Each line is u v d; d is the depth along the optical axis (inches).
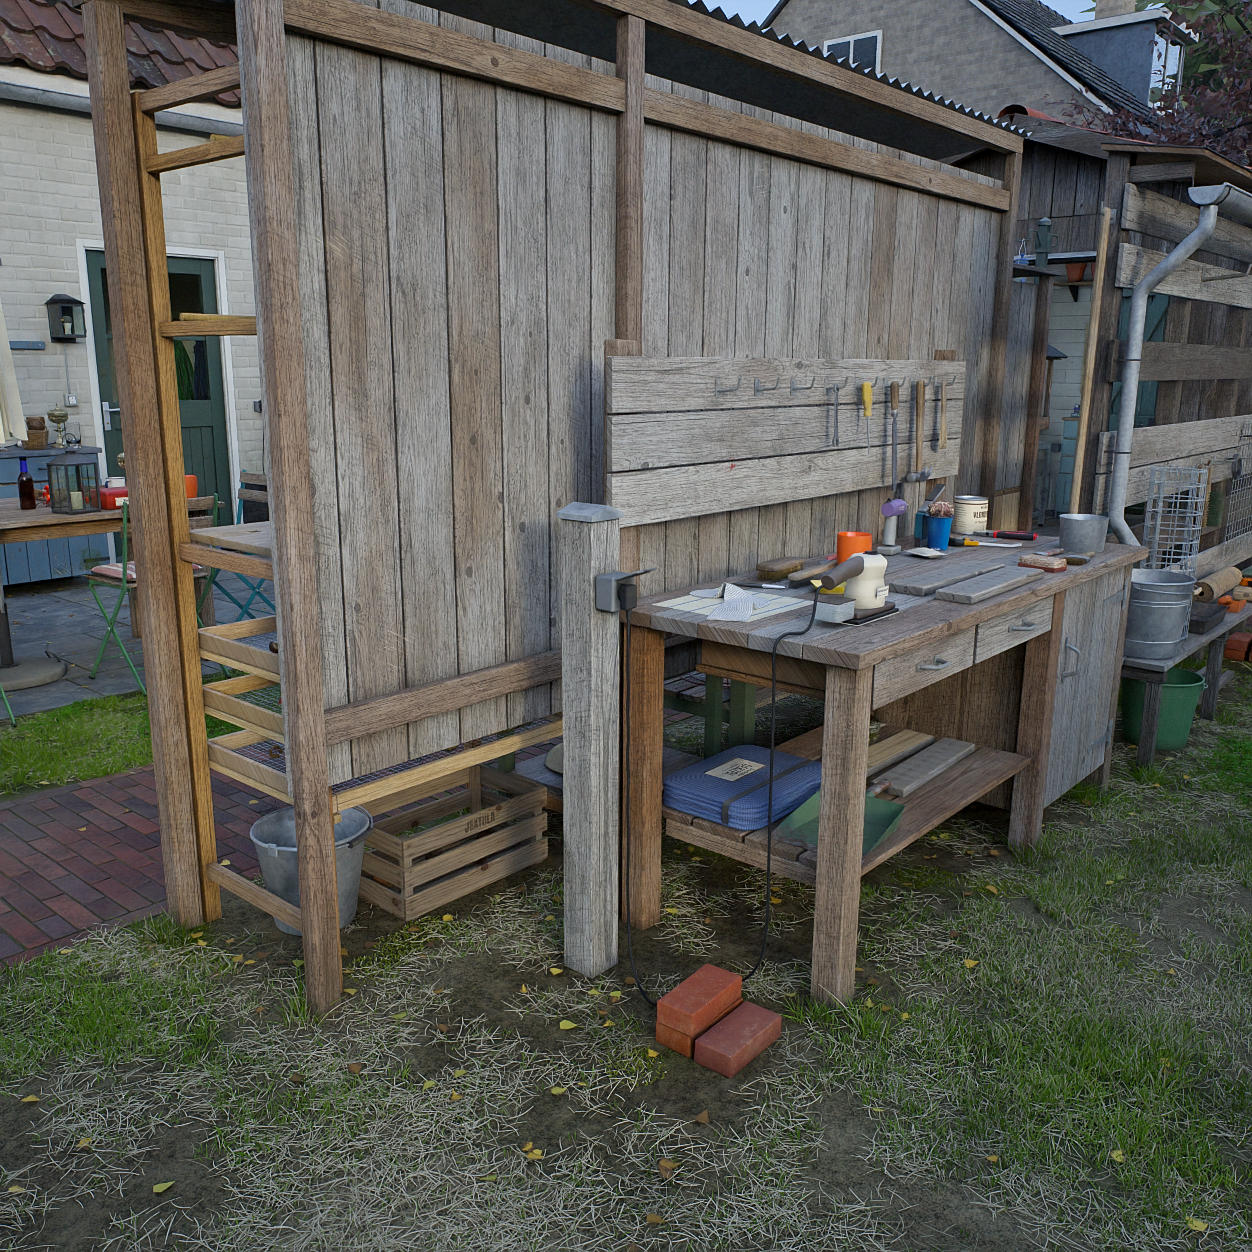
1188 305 167.51
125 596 262.16
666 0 106.13
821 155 130.14
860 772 91.57
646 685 103.48
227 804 139.80
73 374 277.88
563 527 93.33
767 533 136.03
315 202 83.35
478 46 90.91
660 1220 72.03
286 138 79.13
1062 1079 85.68
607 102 102.83
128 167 93.33
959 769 119.95
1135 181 140.22
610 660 95.64
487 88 93.72
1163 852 127.31
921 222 152.73
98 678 194.62
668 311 115.93
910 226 150.64
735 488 113.98
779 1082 85.95
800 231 131.38
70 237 272.42
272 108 78.00
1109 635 135.55
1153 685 149.13
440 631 99.09
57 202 269.01
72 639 221.49
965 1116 82.33
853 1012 93.36
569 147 101.74
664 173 111.95
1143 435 158.65
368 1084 85.49
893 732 131.89
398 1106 82.87
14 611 245.78
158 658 102.02
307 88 81.45
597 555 92.30
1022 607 112.76
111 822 134.07
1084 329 402.50
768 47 118.89
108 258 94.89
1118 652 139.31
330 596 89.77
